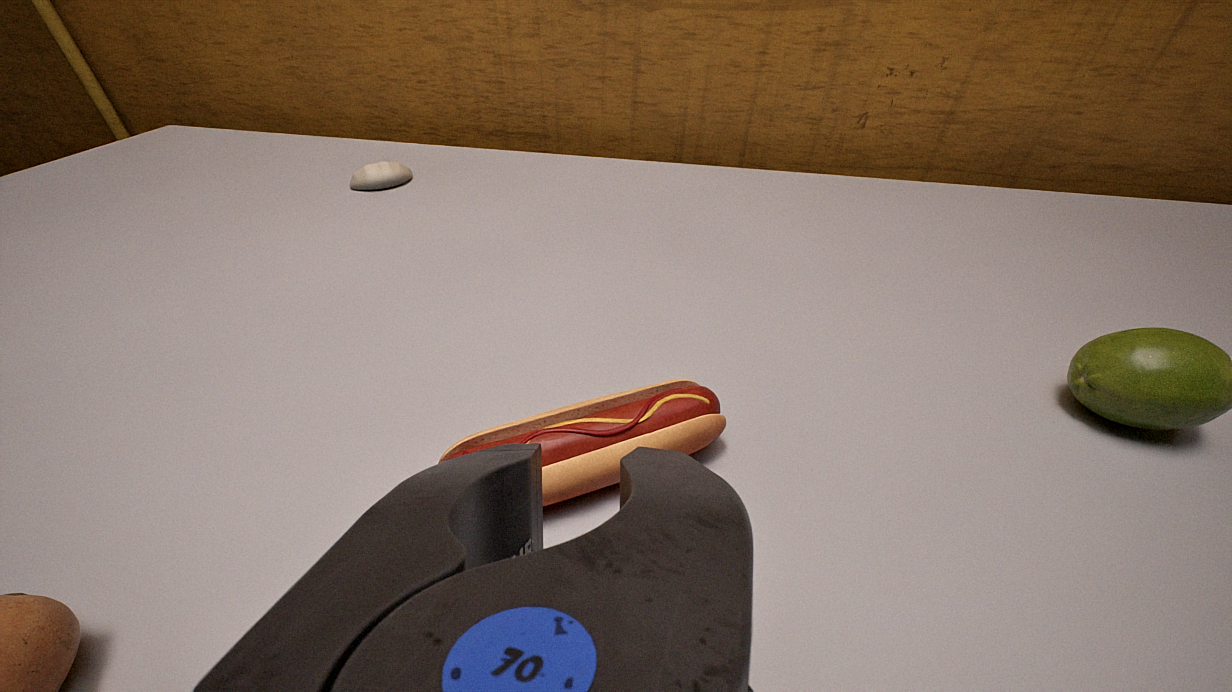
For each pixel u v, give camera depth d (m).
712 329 0.344
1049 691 0.176
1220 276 0.410
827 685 0.177
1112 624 0.194
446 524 0.087
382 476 0.245
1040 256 0.434
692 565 0.075
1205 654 0.186
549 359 0.317
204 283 0.384
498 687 0.053
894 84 0.578
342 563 0.075
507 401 0.287
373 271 0.401
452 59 0.660
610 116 0.666
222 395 0.288
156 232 0.452
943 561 0.214
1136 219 0.499
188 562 0.210
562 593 0.069
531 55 0.637
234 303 0.363
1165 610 0.199
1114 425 0.278
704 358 0.320
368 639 0.060
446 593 0.069
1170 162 0.571
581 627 0.062
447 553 0.078
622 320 0.352
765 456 0.258
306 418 0.275
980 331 0.346
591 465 0.218
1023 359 0.322
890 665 0.182
